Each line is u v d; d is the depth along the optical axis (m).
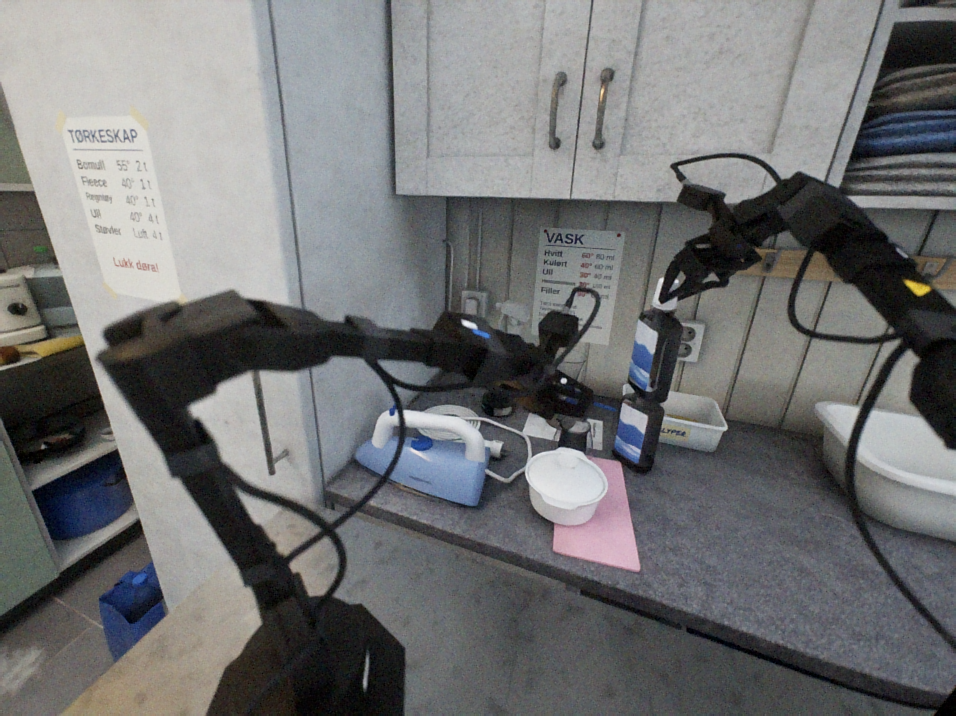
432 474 0.704
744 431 0.950
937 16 0.511
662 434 0.888
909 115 0.546
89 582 1.497
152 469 0.906
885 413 0.814
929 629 0.519
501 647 0.482
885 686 0.467
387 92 0.754
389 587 0.552
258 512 0.801
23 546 1.305
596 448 0.871
